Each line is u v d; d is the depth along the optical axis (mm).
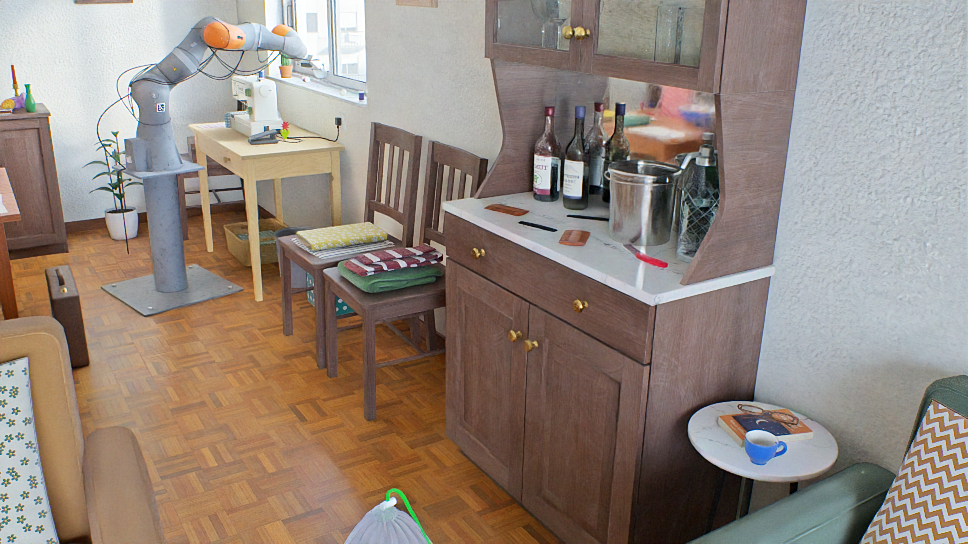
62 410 1686
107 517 1485
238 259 4667
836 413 1925
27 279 4331
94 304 4016
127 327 3760
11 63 4705
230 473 2665
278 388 3229
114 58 4996
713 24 1689
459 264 2505
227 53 5351
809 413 1992
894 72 1666
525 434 2337
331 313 3233
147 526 1466
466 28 3014
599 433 2041
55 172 4588
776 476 1704
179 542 2328
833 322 1892
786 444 1821
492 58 2398
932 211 1647
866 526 1593
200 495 2546
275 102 4192
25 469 1535
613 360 1945
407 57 3435
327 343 3284
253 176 3888
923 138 1638
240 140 4167
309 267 3346
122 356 3470
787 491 2089
